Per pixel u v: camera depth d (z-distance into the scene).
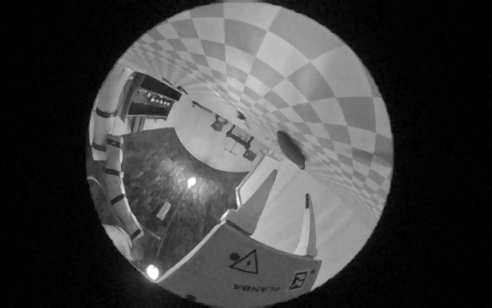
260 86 0.074
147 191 0.856
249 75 0.064
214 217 1.331
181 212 1.095
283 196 0.656
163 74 0.149
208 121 2.585
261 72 0.052
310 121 0.071
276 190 0.767
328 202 0.302
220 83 0.114
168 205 0.976
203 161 2.979
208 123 2.605
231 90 0.125
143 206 0.634
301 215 0.414
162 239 0.483
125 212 0.099
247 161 3.140
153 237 0.421
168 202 1.066
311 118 0.065
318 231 0.243
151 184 1.005
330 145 0.071
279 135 0.171
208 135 2.724
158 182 1.165
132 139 0.849
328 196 0.321
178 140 2.548
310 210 0.087
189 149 2.792
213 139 2.783
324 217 0.268
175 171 1.742
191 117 2.472
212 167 3.064
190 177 1.994
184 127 2.541
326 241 0.153
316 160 0.161
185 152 2.595
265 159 1.260
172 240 0.589
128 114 0.513
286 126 0.134
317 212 0.331
